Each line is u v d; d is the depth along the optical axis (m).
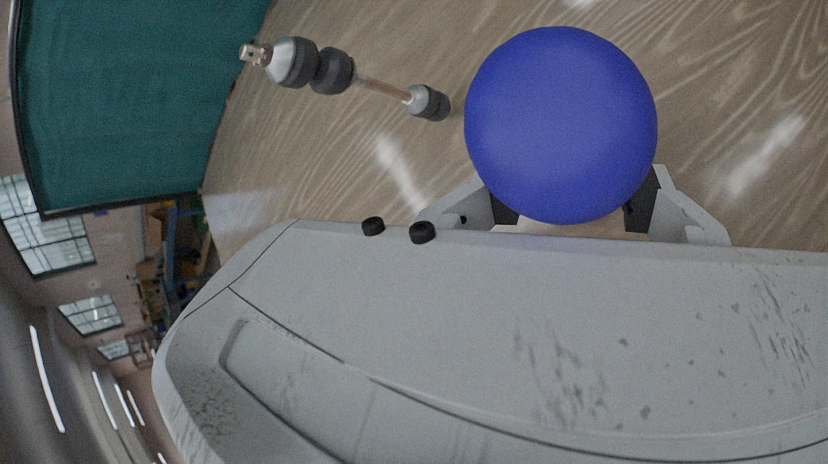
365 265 0.066
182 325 0.059
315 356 0.053
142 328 4.362
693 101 0.183
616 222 0.250
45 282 1.425
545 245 0.055
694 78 0.177
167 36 0.395
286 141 0.516
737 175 0.167
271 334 0.061
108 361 4.271
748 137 0.152
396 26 0.349
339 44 0.410
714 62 0.158
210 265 3.529
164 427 6.042
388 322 0.052
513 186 0.054
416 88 0.256
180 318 0.062
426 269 0.059
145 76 0.429
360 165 0.418
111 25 0.258
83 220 1.629
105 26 0.246
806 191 0.107
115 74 0.354
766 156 0.140
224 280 0.075
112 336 3.602
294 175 0.513
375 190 0.409
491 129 0.052
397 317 0.052
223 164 0.719
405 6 0.336
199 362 0.053
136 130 0.514
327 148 0.453
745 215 0.166
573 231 0.276
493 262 0.055
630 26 0.202
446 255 0.061
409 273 0.060
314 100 0.457
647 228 0.076
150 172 0.655
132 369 5.868
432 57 0.330
